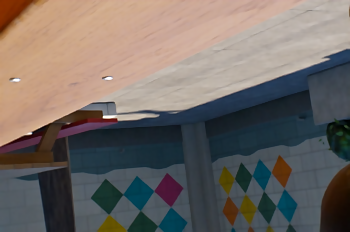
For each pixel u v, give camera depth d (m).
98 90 0.614
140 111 8.162
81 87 0.590
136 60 0.510
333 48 5.816
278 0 0.397
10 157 4.764
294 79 7.180
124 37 0.439
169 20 0.411
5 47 0.428
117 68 0.530
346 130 6.627
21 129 0.806
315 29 5.039
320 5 4.400
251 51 5.539
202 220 9.698
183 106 8.168
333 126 6.724
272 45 5.408
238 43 5.202
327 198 0.115
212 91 7.312
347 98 6.524
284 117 8.365
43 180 7.159
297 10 4.450
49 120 0.761
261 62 6.047
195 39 0.467
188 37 0.459
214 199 9.673
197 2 0.381
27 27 0.390
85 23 0.396
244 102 8.460
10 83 0.538
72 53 0.465
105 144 9.380
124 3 0.367
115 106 7.237
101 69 0.527
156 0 0.369
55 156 7.186
